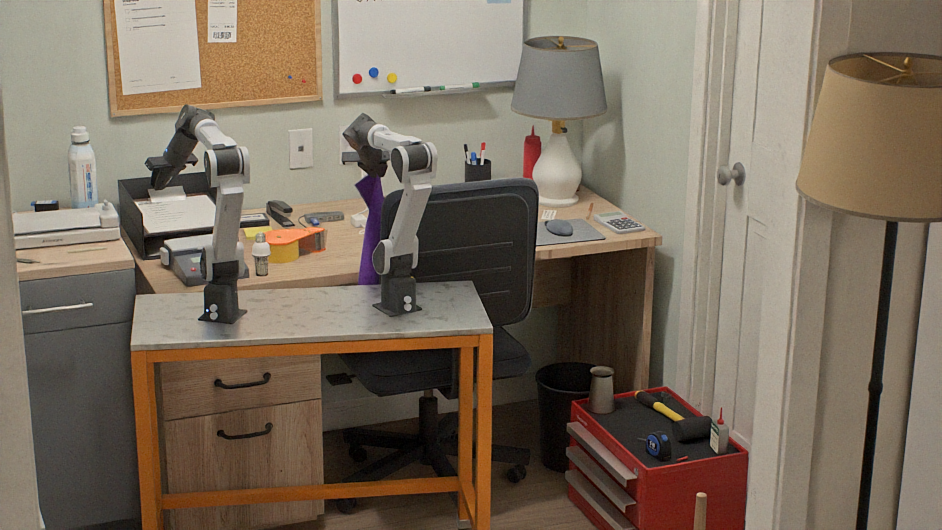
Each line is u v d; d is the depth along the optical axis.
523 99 4.651
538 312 5.223
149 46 4.470
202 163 4.647
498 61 4.876
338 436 5.027
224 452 4.275
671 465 4.192
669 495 4.219
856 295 3.326
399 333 3.813
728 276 4.457
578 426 4.506
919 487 3.451
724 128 4.341
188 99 4.560
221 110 4.618
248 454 4.304
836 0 3.065
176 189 4.577
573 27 4.946
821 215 3.212
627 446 4.317
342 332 3.804
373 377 4.335
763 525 3.470
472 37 4.820
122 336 4.173
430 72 4.806
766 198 4.225
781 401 3.342
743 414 4.475
